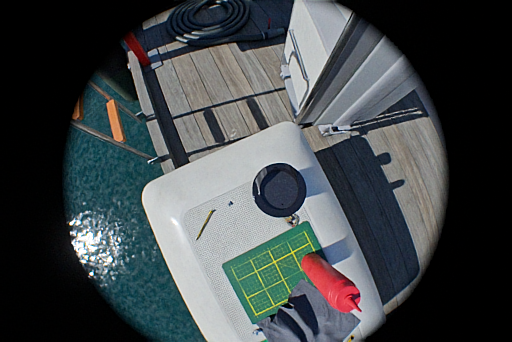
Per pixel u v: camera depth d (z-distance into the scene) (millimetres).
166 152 996
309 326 364
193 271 402
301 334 378
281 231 415
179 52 1171
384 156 1098
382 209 1050
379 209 1050
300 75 785
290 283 397
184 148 1073
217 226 414
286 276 399
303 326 364
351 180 1070
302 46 690
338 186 1063
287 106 1127
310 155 484
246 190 427
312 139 1100
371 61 400
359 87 526
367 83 505
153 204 439
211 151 1074
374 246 1018
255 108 1119
